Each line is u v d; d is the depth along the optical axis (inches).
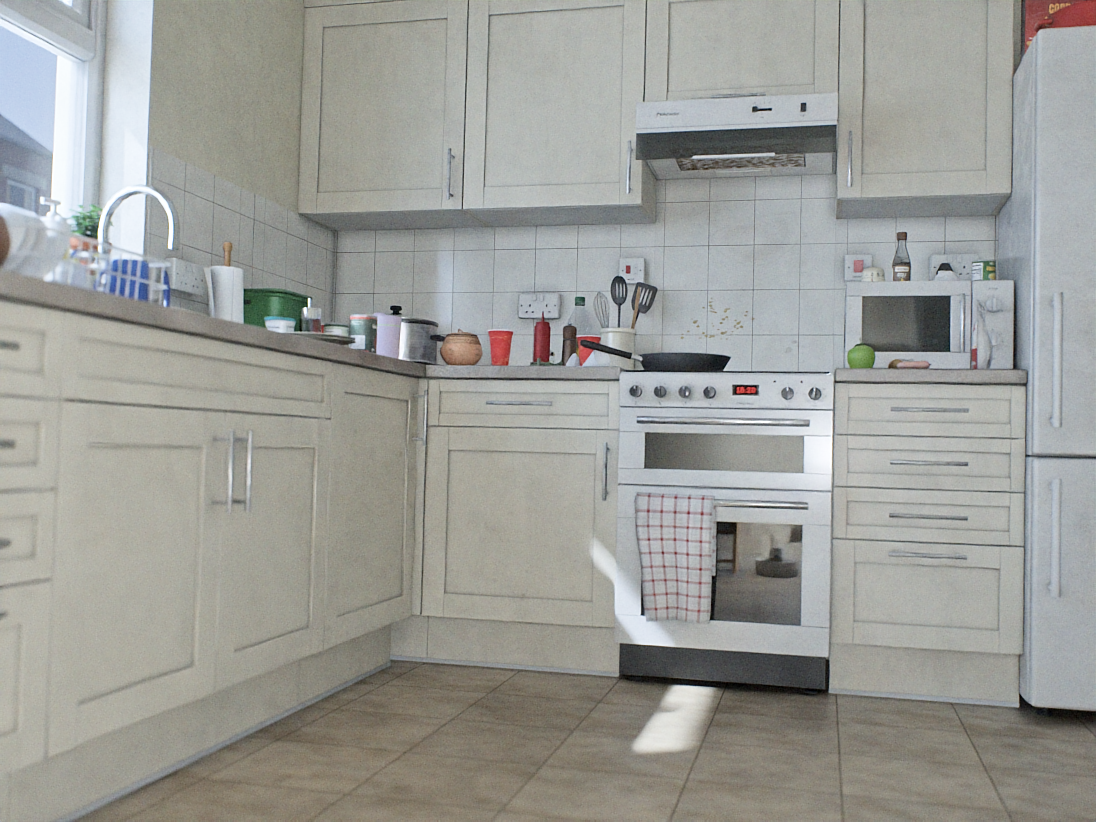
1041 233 111.70
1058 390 108.48
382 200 145.67
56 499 69.47
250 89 136.23
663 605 118.64
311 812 77.89
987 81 128.08
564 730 102.32
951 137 129.07
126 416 76.14
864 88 131.68
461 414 130.46
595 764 91.56
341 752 93.15
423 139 144.96
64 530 70.09
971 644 115.88
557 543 127.33
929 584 117.42
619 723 105.47
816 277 143.13
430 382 131.55
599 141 139.24
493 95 142.88
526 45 142.09
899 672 119.90
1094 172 110.75
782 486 119.43
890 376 118.12
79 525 71.50
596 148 139.29
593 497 126.54
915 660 119.56
